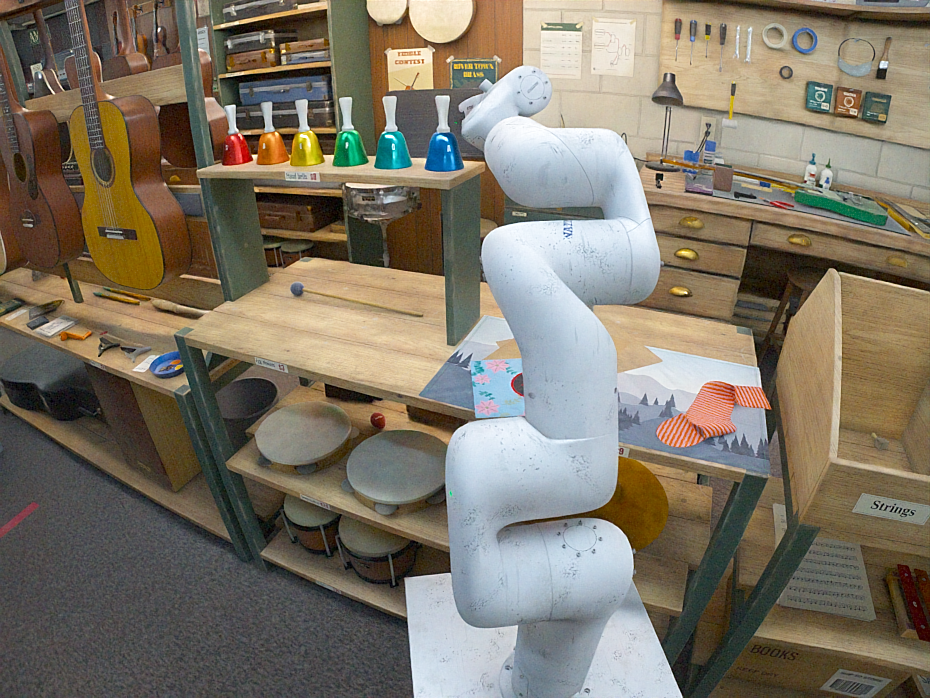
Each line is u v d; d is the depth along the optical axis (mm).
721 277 1996
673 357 992
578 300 439
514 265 445
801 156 2167
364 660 1282
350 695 1190
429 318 1148
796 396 895
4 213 1430
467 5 2378
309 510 1419
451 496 446
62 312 1660
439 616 723
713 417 819
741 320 2388
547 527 482
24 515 1634
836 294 760
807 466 744
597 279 480
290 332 1104
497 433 446
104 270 1284
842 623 843
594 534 468
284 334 1097
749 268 2506
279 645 1308
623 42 2262
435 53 2643
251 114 2921
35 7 1133
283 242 3444
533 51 2450
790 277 1964
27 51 3888
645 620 699
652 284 490
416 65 2715
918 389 794
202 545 1603
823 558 988
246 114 2923
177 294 1424
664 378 930
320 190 2962
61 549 1521
